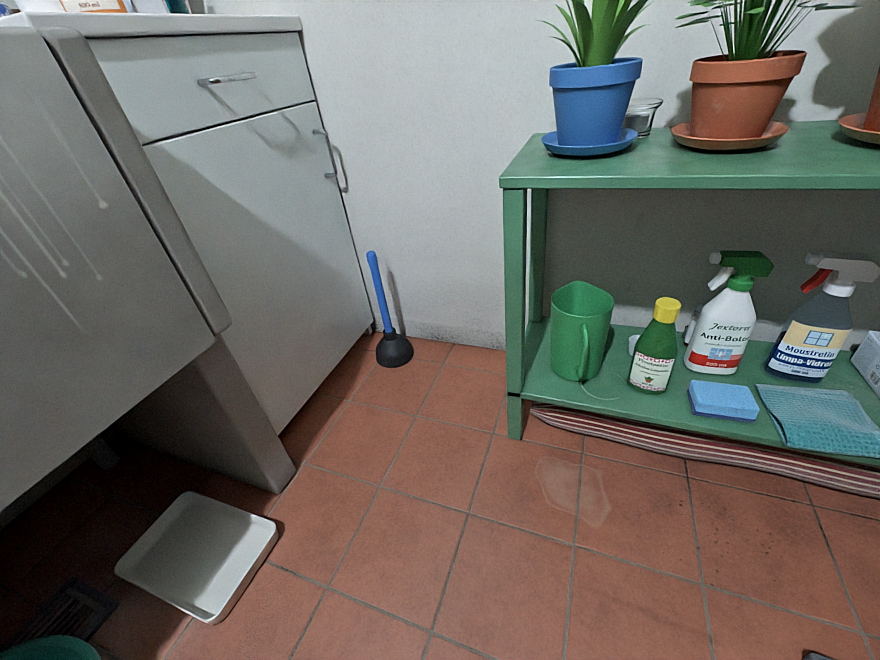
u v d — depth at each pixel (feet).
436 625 2.049
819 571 2.062
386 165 3.094
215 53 2.172
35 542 2.677
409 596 2.171
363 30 2.588
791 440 2.082
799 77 2.006
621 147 1.845
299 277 3.011
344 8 2.552
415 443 3.007
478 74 2.503
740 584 2.052
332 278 3.398
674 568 2.144
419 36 2.495
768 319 2.757
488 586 2.170
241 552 2.460
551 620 2.014
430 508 2.572
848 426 2.066
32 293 1.281
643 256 2.806
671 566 2.153
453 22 2.388
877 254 2.322
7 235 1.210
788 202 2.326
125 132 1.473
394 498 2.656
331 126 3.064
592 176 1.683
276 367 2.895
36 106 1.237
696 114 1.761
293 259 2.927
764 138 1.619
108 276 1.477
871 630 1.850
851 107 2.003
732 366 2.500
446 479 2.730
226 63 2.240
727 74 1.566
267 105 2.541
